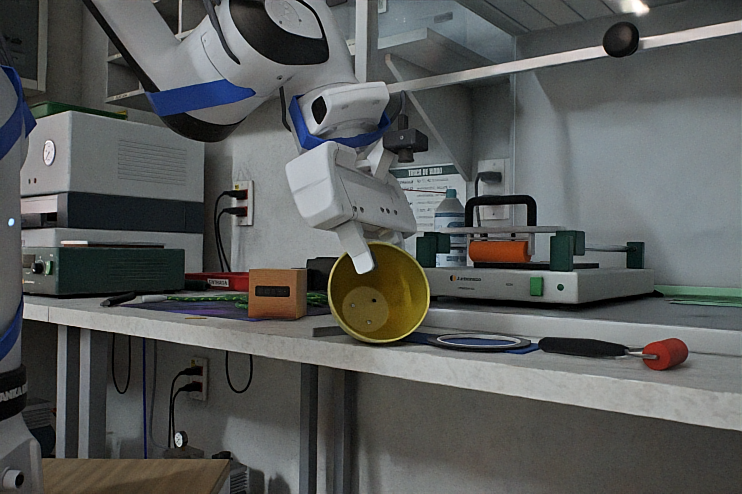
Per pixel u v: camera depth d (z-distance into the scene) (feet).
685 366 1.720
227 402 5.901
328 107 1.964
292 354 2.203
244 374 5.767
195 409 6.185
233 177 5.910
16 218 1.628
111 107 7.204
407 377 1.911
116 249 3.955
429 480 4.559
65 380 3.406
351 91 1.974
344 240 1.991
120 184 5.043
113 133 4.996
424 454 4.588
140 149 5.178
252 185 5.715
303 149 2.179
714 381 1.516
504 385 1.720
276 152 5.571
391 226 2.200
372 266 1.982
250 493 5.689
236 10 1.901
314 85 2.133
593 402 1.574
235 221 5.825
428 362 1.868
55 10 7.379
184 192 5.505
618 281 2.820
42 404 5.286
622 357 1.859
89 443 3.261
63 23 7.453
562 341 1.885
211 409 6.038
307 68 2.079
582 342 1.842
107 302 3.225
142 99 5.653
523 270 2.580
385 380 4.811
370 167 2.136
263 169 5.667
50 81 7.338
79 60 7.606
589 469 3.870
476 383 1.771
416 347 2.003
